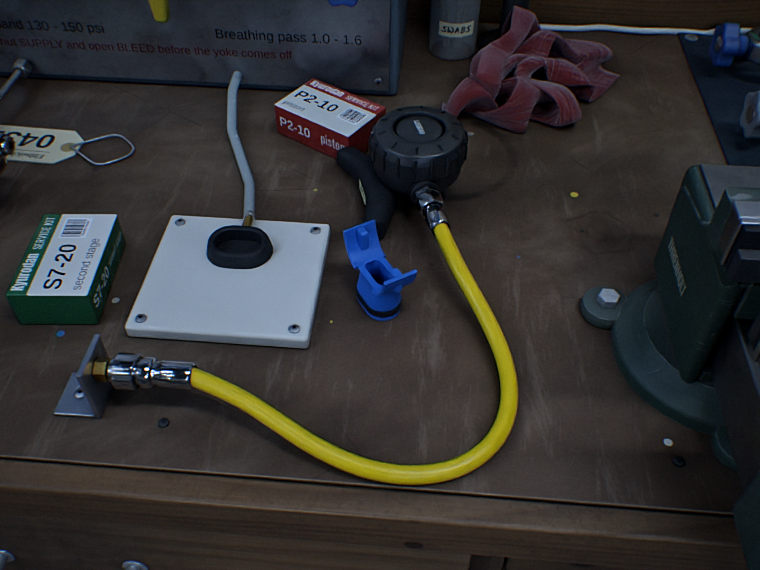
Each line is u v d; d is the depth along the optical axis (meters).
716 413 0.449
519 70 0.671
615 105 0.706
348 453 0.429
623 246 0.571
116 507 0.436
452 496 0.427
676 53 0.774
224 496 0.426
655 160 0.646
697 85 0.729
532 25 0.724
